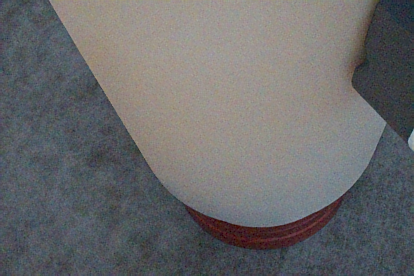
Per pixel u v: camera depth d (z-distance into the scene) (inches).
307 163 4.48
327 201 5.37
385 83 3.20
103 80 4.13
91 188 7.01
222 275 6.50
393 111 3.25
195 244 6.66
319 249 6.53
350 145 4.55
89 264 6.66
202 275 6.52
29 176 7.13
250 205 5.05
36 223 6.89
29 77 7.67
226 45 3.14
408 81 3.05
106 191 6.98
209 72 3.37
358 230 6.58
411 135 3.24
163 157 4.72
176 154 4.50
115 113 7.37
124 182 7.01
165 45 3.22
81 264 6.67
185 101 3.71
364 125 4.40
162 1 2.89
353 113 4.08
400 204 6.66
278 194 4.87
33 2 8.14
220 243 6.64
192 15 2.95
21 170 7.17
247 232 6.07
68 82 7.60
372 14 3.16
